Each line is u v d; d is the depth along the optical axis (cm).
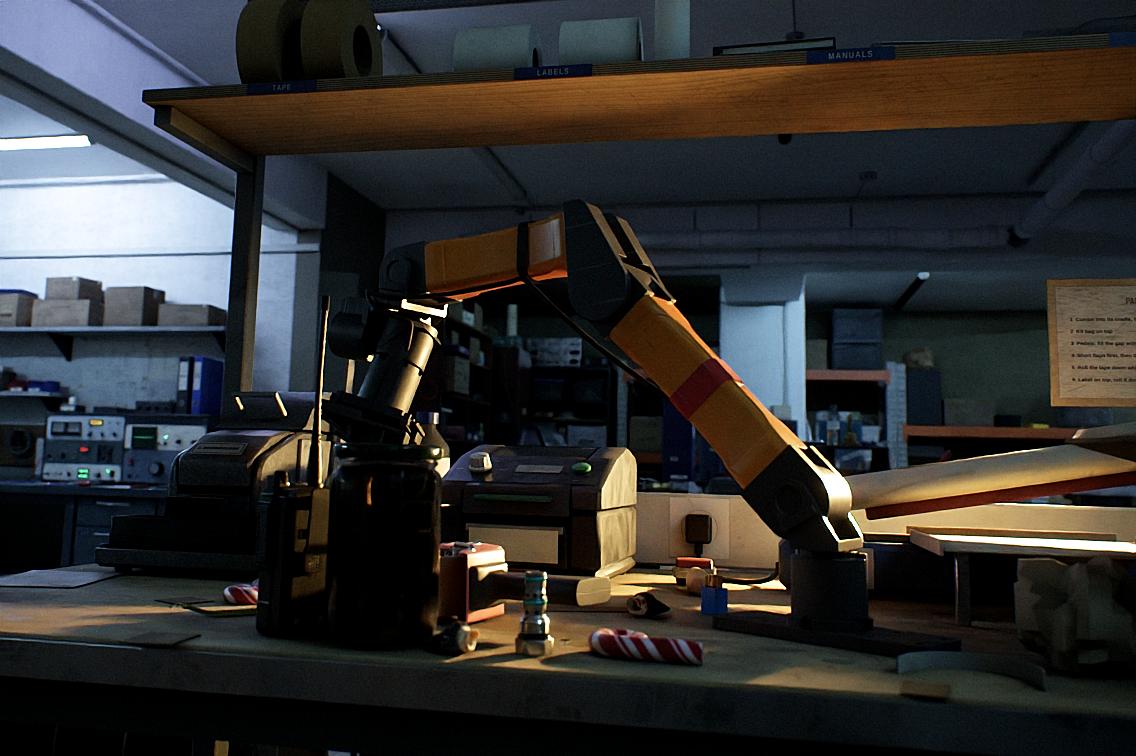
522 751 75.4
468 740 76.4
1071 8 382.5
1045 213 548.7
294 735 79.2
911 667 76.0
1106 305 140.8
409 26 413.8
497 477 126.1
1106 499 637.1
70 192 652.0
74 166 627.3
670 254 671.3
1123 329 139.9
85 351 634.3
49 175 649.0
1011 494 120.3
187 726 81.2
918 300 850.0
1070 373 140.6
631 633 80.6
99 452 586.2
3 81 378.5
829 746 71.1
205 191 534.7
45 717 83.9
